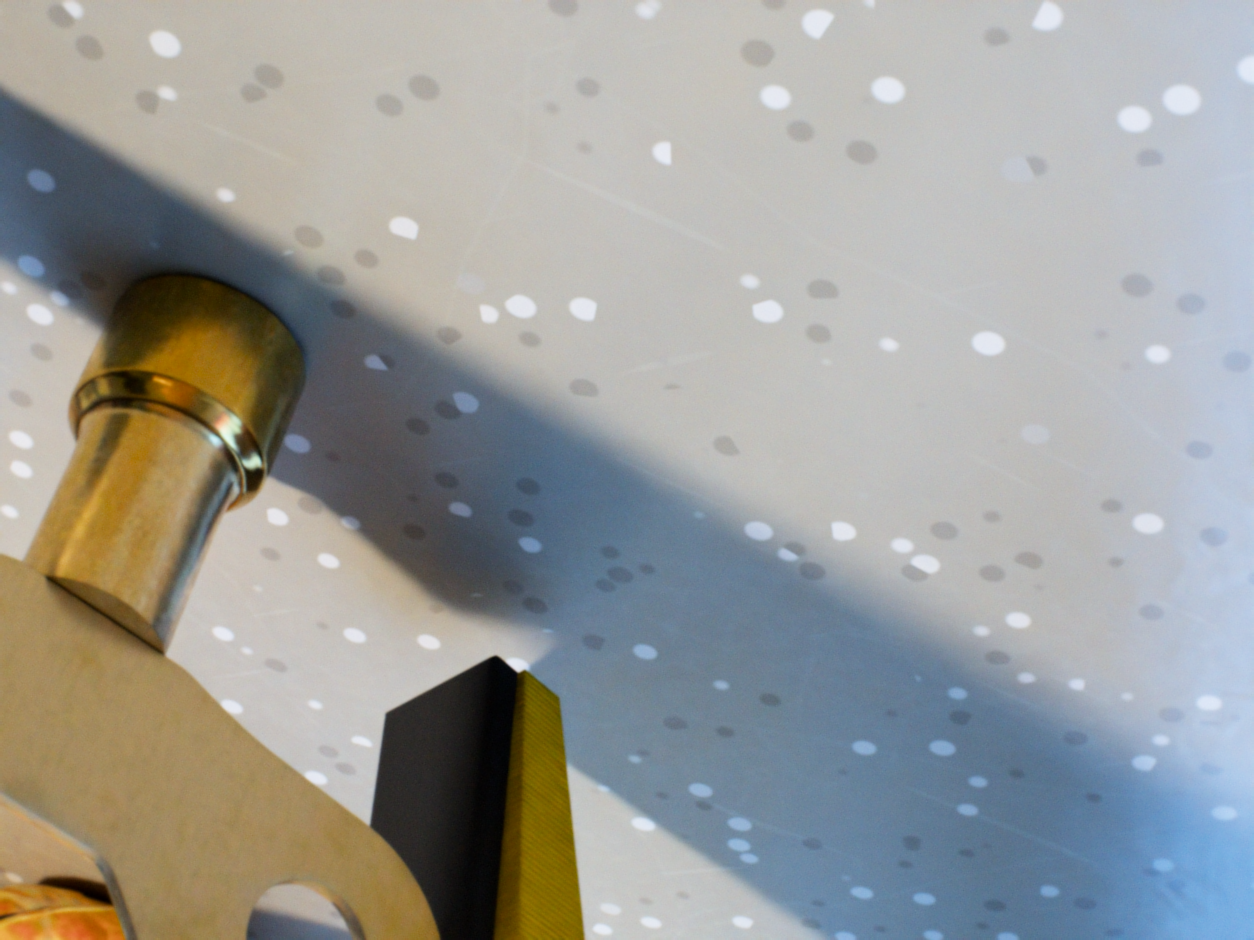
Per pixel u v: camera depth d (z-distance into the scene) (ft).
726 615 0.368
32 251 0.337
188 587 0.315
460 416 0.344
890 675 0.371
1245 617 0.338
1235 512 0.320
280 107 0.302
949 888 0.421
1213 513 0.322
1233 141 0.268
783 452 0.334
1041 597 0.346
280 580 0.391
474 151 0.300
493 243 0.313
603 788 0.420
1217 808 0.380
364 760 0.433
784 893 0.436
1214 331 0.294
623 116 0.289
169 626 0.310
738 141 0.288
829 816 0.410
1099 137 0.273
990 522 0.335
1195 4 0.254
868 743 0.388
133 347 0.323
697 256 0.306
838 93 0.278
